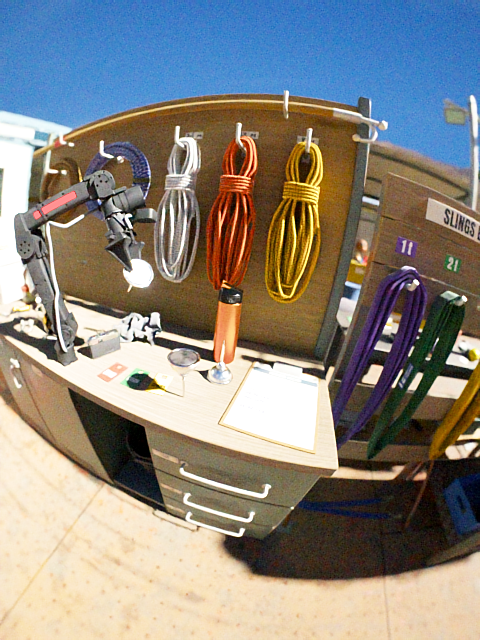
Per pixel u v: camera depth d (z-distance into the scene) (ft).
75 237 2.938
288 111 1.767
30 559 0.966
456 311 1.634
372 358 2.720
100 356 2.007
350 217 1.989
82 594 0.892
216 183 2.239
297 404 1.801
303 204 1.909
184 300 2.827
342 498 2.961
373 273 1.985
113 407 1.530
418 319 1.782
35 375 2.005
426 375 2.019
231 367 2.246
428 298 1.892
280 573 1.739
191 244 2.552
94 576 1.198
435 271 1.781
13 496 1.670
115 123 2.018
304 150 1.749
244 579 1.651
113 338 2.093
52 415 2.275
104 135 2.256
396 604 0.872
